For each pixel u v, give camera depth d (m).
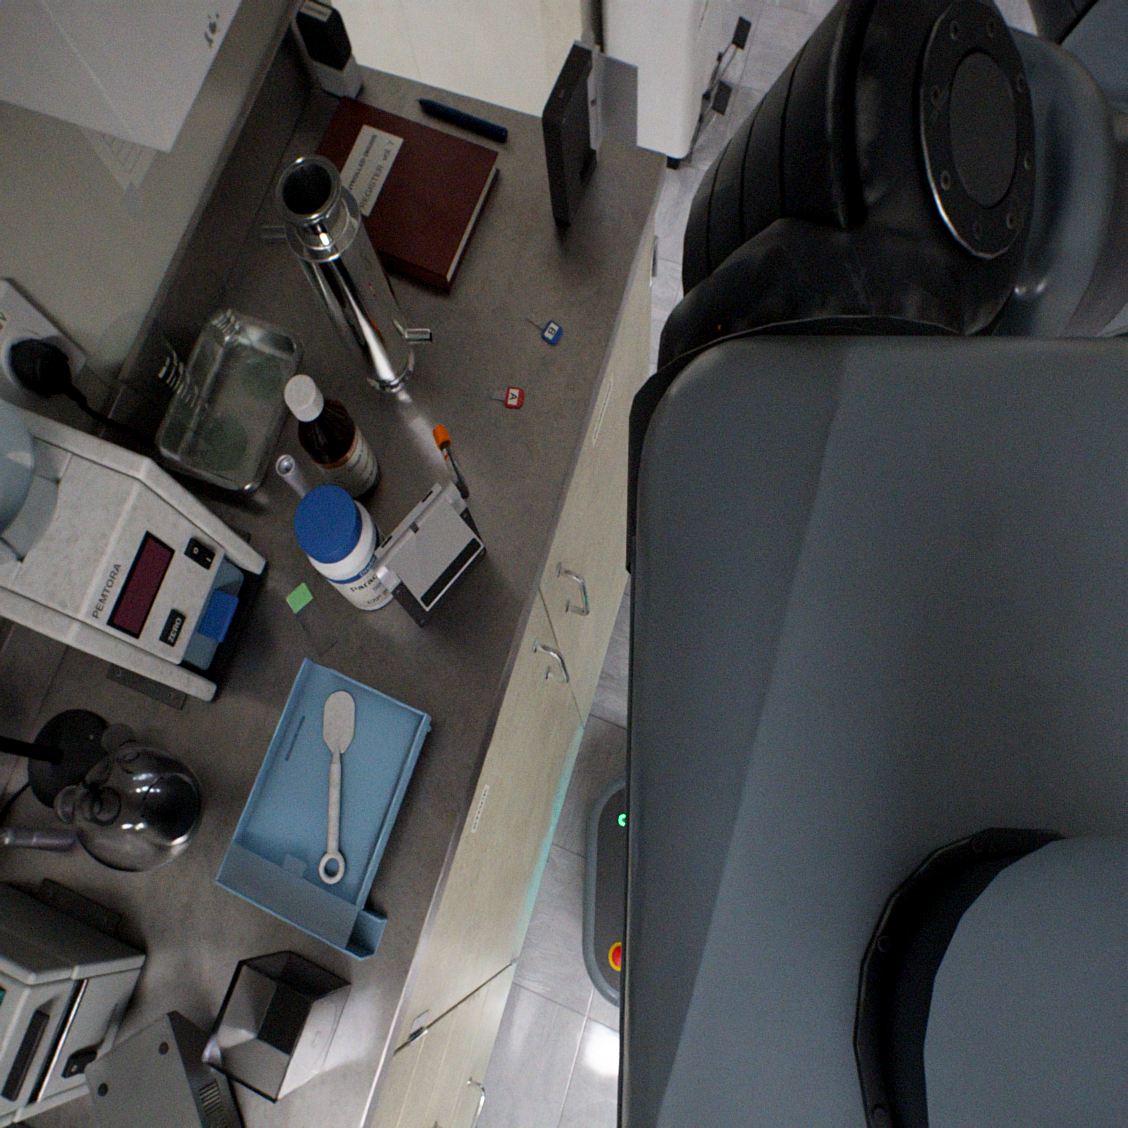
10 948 0.509
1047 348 0.136
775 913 0.114
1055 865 0.082
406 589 0.587
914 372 0.133
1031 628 0.121
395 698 0.644
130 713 0.654
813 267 0.162
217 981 0.601
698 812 0.122
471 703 0.639
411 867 0.612
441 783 0.625
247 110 0.717
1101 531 0.124
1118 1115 0.054
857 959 0.112
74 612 0.485
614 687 1.586
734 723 0.122
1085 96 0.193
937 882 0.112
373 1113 0.593
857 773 0.118
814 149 0.169
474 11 1.704
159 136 0.400
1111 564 0.123
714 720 0.124
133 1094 0.531
